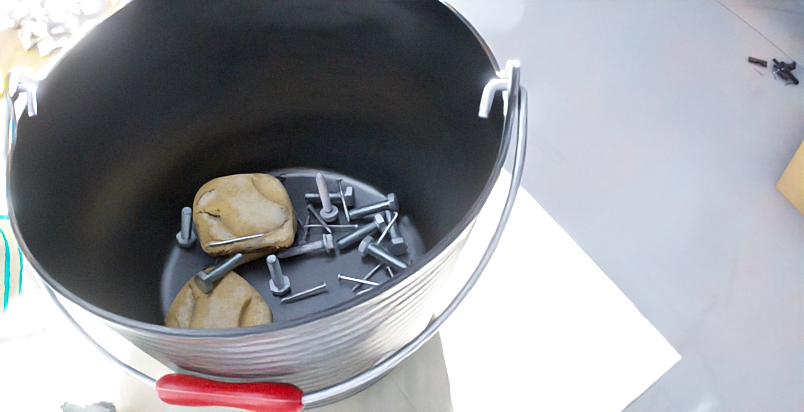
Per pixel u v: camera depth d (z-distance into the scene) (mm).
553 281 583
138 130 527
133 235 542
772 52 1969
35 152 414
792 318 1392
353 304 316
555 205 1590
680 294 1441
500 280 584
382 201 606
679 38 1983
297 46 549
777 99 1831
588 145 1704
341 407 516
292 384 389
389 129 576
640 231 1544
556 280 583
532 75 1860
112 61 481
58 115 442
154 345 341
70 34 806
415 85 522
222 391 382
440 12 463
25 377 457
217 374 384
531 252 601
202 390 382
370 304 327
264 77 570
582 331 553
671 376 1324
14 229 345
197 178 606
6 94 380
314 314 312
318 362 380
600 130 1736
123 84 497
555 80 1849
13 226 346
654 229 1547
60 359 534
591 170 1654
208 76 551
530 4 2064
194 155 590
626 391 520
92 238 472
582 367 534
